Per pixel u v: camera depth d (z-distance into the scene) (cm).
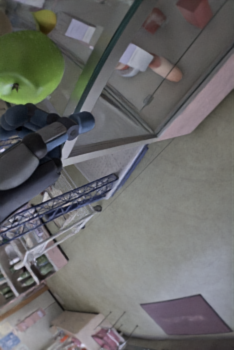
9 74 12.1
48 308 389.7
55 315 386.0
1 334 285.9
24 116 11.8
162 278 141.5
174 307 141.7
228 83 54.4
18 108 11.3
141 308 176.3
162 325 161.9
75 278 265.9
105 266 193.2
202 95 46.2
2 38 11.3
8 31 19.6
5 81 13.0
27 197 10.8
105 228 170.4
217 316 113.0
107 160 117.6
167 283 139.4
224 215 94.8
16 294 187.3
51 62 13.7
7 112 11.0
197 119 70.9
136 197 134.4
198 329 129.8
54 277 344.6
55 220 166.0
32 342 310.1
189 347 130.0
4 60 11.3
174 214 117.2
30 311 361.3
